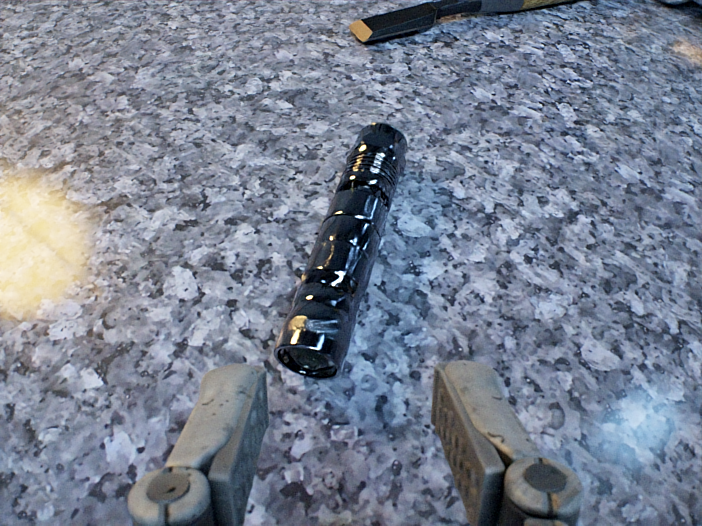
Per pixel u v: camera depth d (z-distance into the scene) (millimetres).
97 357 188
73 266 215
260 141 270
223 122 279
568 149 274
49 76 306
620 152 275
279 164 259
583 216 243
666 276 221
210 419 89
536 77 319
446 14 349
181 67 314
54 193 242
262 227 232
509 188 253
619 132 287
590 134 284
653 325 205
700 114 303
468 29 355
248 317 202
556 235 234
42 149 262
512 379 189
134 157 259
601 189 255
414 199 246
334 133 276
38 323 196
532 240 232
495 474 78
